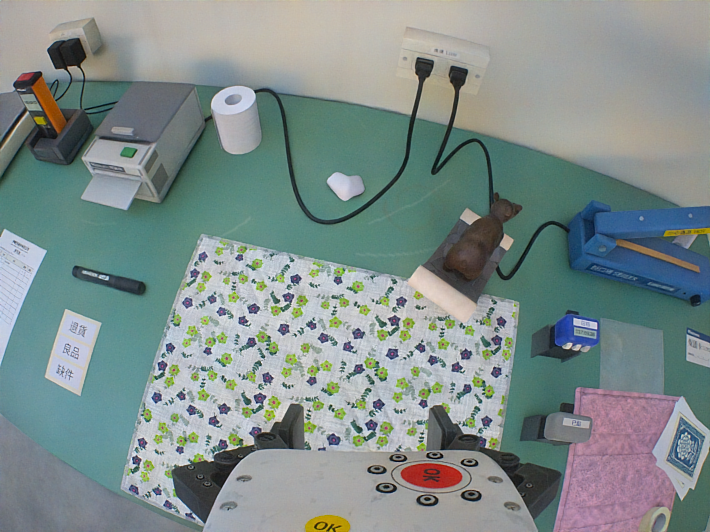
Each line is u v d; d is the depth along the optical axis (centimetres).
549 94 52.5
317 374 42.8
